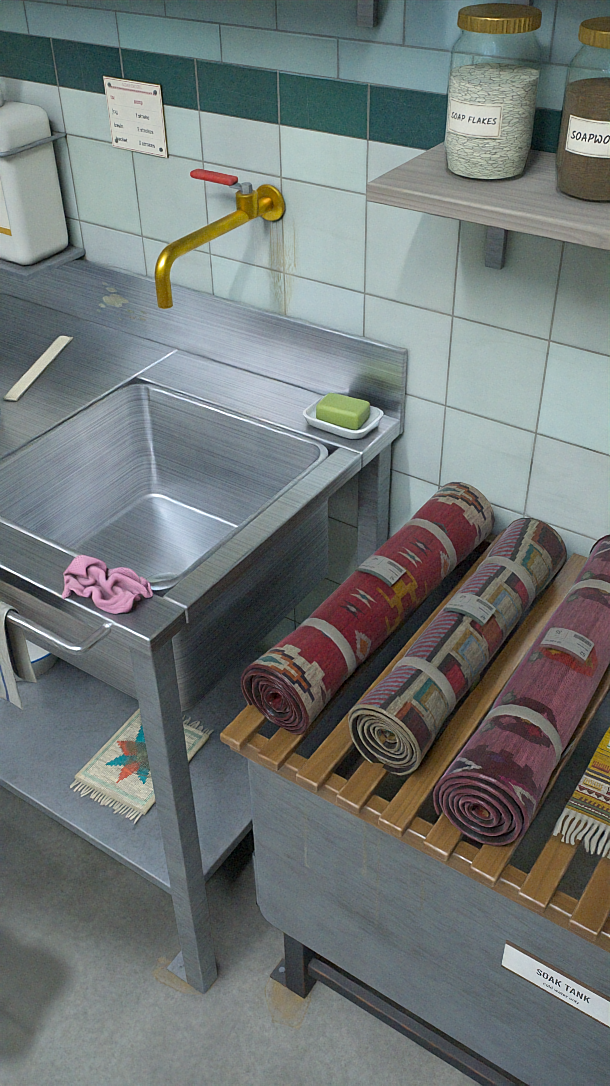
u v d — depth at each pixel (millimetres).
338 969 1755
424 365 1517
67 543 1693
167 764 1349
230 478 1692
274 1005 1706
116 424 1696
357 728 1203
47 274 1892
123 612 1218
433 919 1244
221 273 1656
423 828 1147
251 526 1363
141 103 1561
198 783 1805
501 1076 1511
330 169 1432
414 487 1659
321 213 1480
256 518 1378
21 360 1766
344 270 1510
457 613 1291
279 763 1211
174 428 1708
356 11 1288
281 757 1215
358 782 1183
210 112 1500
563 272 1312
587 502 1478
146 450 1771
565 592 1449
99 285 1824
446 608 1293
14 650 1319
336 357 1592
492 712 1169
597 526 1490
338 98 1366
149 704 1289
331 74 1354
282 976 1741
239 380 1694
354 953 1411
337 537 1831
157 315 1778
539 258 1320
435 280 1429
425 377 1528
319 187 1459
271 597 1504
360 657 1289
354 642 1276
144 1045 1656
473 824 1113
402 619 1356
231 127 1492
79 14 1545
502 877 1095
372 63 1312
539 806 1154
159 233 1688
